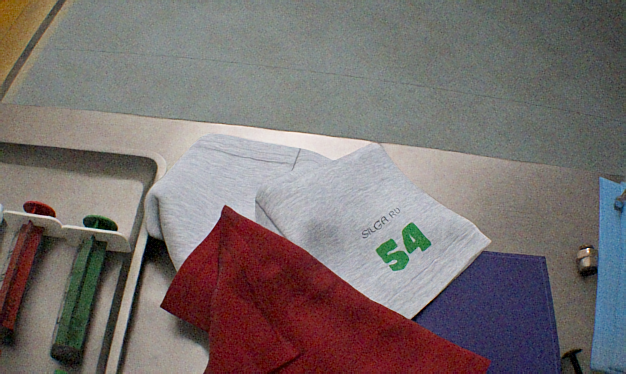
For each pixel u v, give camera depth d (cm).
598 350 36.9
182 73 177.8
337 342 33.8
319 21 204.0
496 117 184.0
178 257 34.1
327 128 170.3
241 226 34.7
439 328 36.4
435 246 39.6
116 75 174.0
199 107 169.3
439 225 40.2
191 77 177.1
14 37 181.4
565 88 200.6
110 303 34.5
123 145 43.0
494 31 216.8
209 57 184.1
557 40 221.2
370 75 188.2
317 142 45.6
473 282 38.9
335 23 204.5
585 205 45.3
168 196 35.4
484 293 38.4
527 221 43.4
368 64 191.8
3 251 35.4
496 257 40.4
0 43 178.9
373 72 189.4
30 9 192.6
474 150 172.9
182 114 166.7
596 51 221.9
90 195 39.3
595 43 226.0
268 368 32.0
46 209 35.9
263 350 32.1
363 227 39.2
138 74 175.3
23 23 186.9
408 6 218.8
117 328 31.9
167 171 42.0
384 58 195.0
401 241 39.3
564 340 37.2
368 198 40.7
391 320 35.0
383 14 212.5
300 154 43.9
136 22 192.1
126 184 40.3
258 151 43.6
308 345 32.9
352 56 193.4
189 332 34.5
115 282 35.4
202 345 34.1
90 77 172.2
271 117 170.3
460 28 214.2
